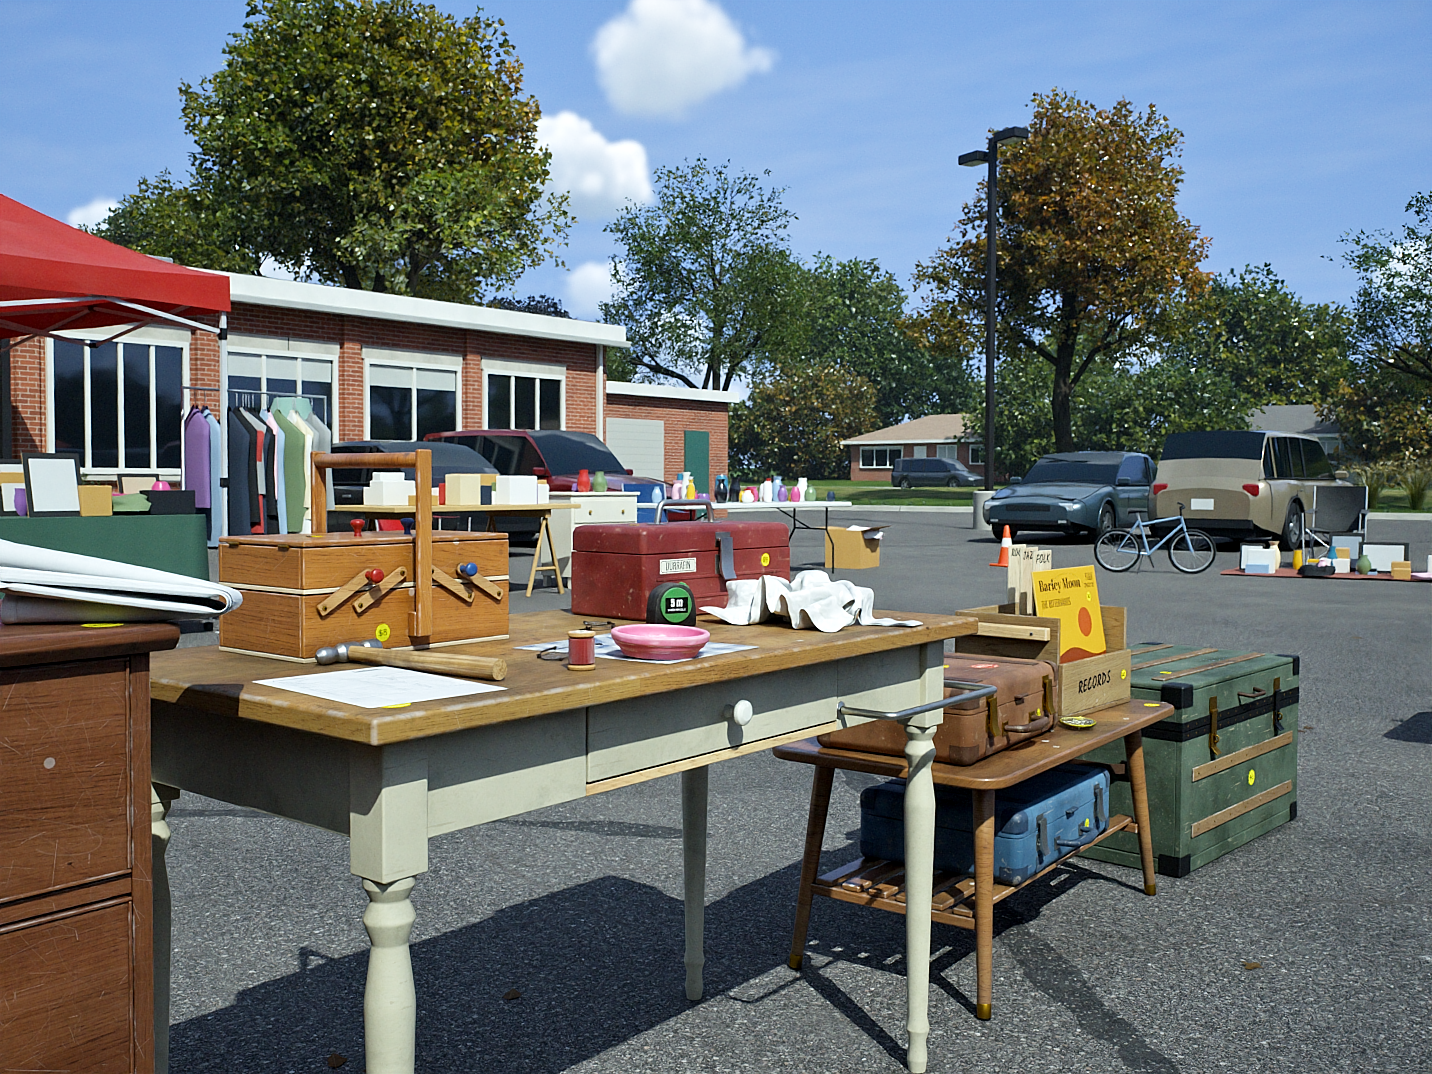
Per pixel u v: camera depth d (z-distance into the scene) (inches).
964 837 102.65
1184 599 426.69
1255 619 365.72
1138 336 1696.94
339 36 1303.90
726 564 86.42
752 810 152.56
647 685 60.00
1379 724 208.14
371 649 61.90
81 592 46.50
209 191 1345.52
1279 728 143.62
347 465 70.18
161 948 63.91
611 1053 87.89
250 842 138.38
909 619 83.49
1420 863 132.38
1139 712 117.40
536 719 57.61
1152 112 1643.46
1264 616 373.94
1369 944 109.15
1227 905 119.04
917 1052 85.04
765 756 182.34
